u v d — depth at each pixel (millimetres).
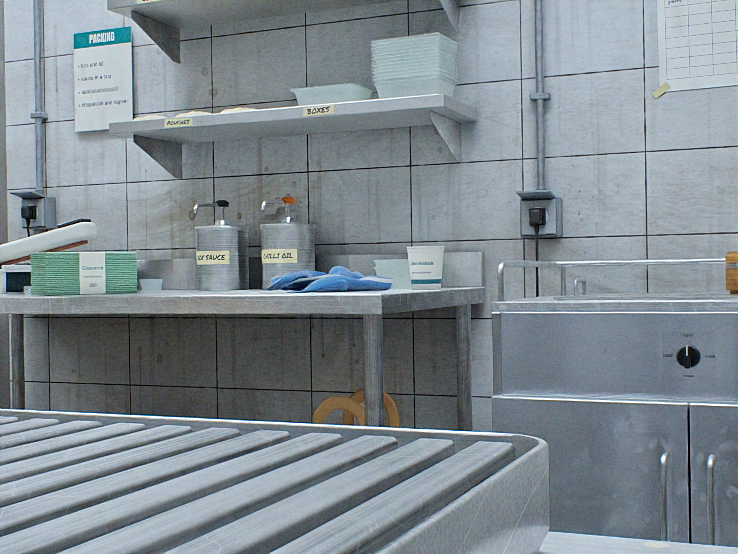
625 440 1894
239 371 2895
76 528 151
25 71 3186
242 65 2882
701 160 2400
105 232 3072
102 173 3074
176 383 2978
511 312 1998
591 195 2501
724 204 2381
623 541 225
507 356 2002
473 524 165
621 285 2475
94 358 3092
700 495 1843
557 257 2536
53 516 165
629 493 1892
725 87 2378
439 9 2651
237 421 253
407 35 2686
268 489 177
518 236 2574
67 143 3124
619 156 2474
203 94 2933
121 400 3055
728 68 2373
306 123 2586
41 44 3160
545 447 211
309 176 2802
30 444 228
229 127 2635
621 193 2473
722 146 2381
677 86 2418
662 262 2329
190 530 153
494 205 2598
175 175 2916
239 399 2895
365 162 2736
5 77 3217
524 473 195
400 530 157
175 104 2970
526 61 2562
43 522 163
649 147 2446
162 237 2992
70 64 3117
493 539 175
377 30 2719
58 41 3134
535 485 203
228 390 2909
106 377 3075
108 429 249
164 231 2989
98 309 2226
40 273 2339
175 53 2924
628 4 2462
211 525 158
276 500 177
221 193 2912
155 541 145
